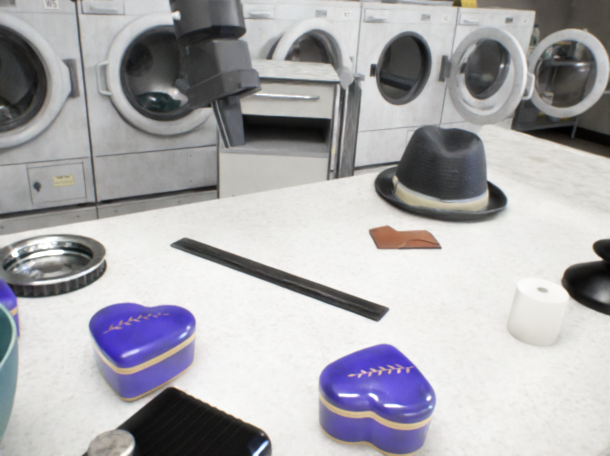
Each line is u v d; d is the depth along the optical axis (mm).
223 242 816
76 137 2368
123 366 484
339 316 658
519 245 878
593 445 495
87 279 687
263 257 782
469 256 829
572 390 563
